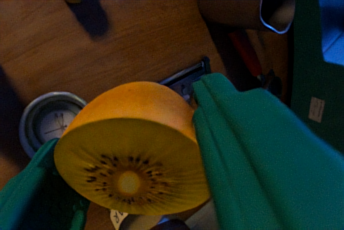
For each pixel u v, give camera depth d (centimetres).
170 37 26.3
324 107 41.3
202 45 30.0
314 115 44.9
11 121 17.8
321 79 39.0
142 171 5.1
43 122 19.5
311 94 43.4
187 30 27.4
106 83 23.5
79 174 5.5
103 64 22.4
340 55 41.4
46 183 5.2
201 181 5.3
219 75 5.4
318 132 45.8
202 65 30.1
